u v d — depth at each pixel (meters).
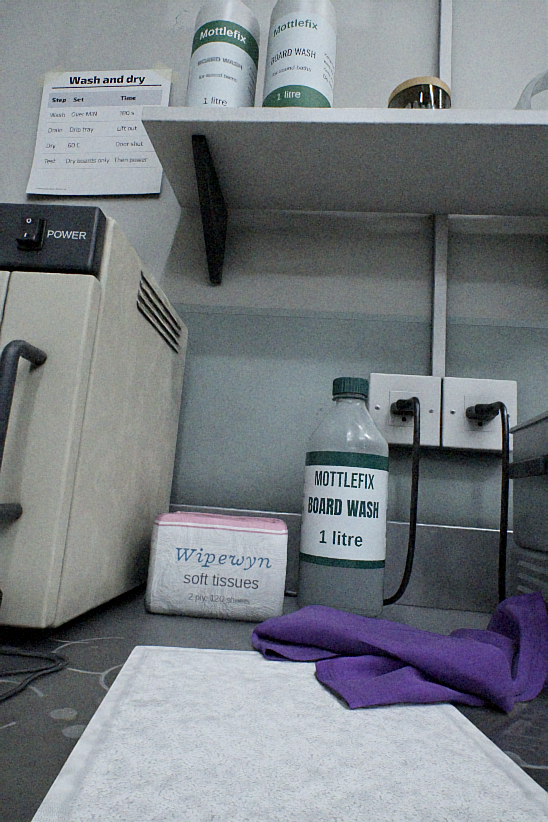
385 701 0.263
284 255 0.677
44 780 0.183
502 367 0.629
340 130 0.523
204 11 0.609
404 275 0.659
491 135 0.514
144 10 0.763
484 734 0.249
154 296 0.480
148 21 0.759
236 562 0.441
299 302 0.664
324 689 0.286
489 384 0.597
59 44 0.764
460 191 0.607
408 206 0.645
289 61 0.570
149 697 0.256
